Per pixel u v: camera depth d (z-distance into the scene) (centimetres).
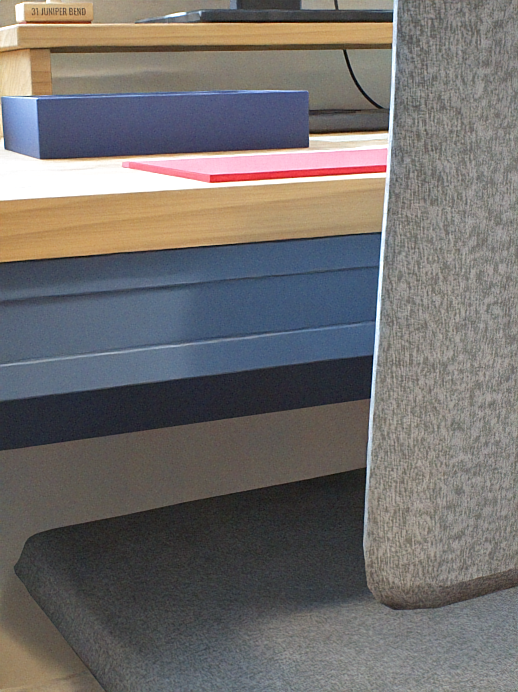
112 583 81.7
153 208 55.4
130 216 55.0
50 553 88.4
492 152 42.7
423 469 46.0
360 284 63.5
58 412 123.4
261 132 83.5
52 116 77.9
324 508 93.0
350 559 83.4
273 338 61.4
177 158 75.1
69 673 139.3
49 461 133.3
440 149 42.2
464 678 66.9
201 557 84.4
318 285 62.5
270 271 60.6
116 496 137.3
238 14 103.3
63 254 54.1
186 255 58.6
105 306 58.1
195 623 74.8
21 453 131.8
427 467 46.0
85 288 56.9
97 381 58.1
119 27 96.8
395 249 44.2
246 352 61.0
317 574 81.1
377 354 45.5
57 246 53.9
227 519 91.4
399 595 48.2
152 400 127.4
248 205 57.3
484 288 44.4
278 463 145.1
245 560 83.6
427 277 43.6
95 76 127.0
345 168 61.5
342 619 74.0
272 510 92.8
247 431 142.5
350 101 139.6
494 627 72.6
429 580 47.6
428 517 46.7
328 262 61.9
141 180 60.8
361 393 137.7
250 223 57.5
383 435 46.4
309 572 81.4
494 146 42.7
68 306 57.3
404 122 42.8
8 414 121.3
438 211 42.9
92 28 96.0
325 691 66.3
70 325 57.6
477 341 45.0
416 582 47.6
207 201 56.4
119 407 126.1
